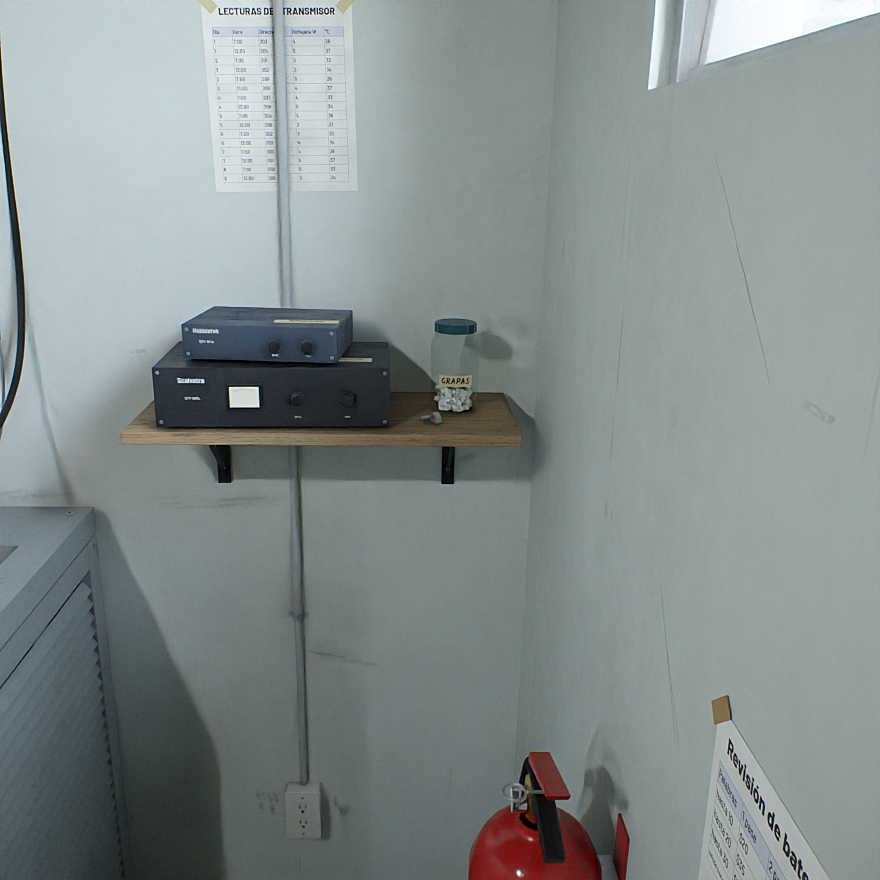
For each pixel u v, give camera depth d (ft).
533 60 4.672
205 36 4.579
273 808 6.134
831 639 1.633
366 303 5.048
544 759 2.978
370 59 4.643
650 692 2.809
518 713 5.919
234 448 5.296
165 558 5.508
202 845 6.214
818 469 1.690
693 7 2.735
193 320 4.445
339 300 5.037
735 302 2.118
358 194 4.857
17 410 5.176
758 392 1.977
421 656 5.792
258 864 6.283
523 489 5.443
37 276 4.938
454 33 4.618
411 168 4.823
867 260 1.517
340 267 4.979
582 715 3.849
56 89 4.637
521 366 5.196
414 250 4.963
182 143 4.743
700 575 2.349
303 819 6.012
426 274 5.008
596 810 3.562
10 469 5.289
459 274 5.014
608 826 3.356
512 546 5.563
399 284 5.020
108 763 5.653
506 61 4.669
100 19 4.540
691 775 2.409
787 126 1.838
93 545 5.275
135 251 4.913
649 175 2.867
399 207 4.886
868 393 1.511
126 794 6.056
